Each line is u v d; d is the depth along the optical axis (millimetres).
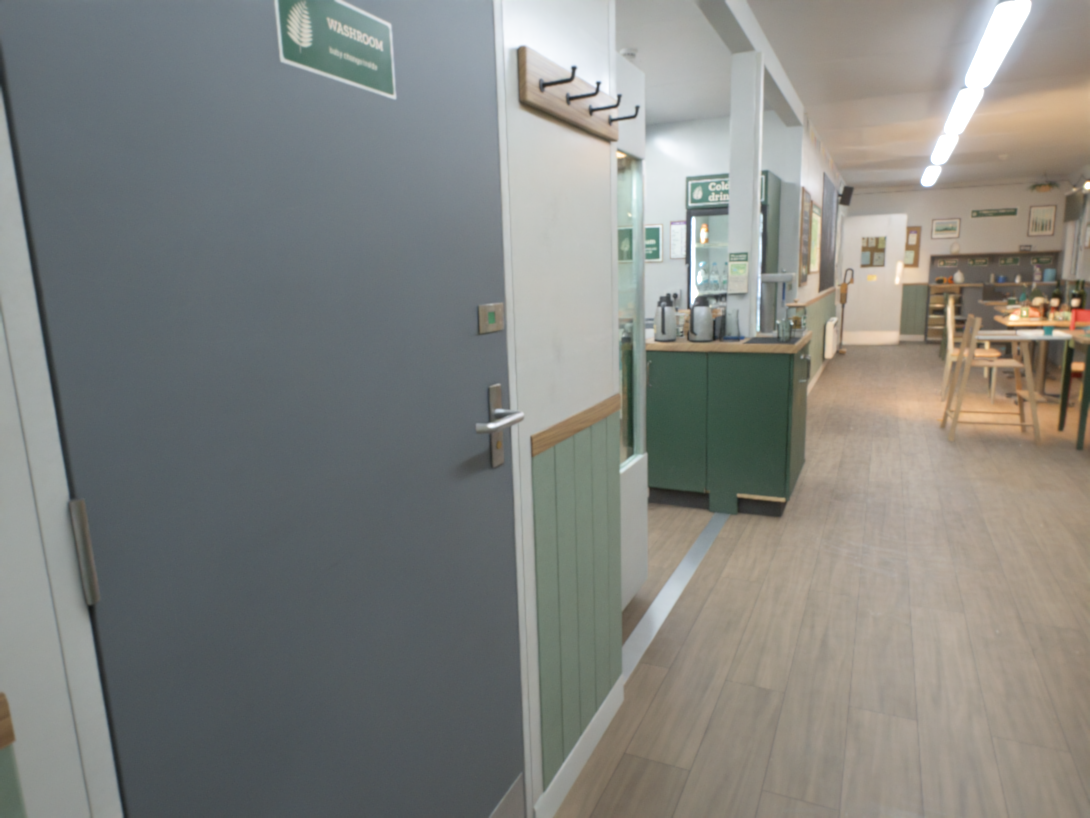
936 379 7840
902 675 2247
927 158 8493
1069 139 7423
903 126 6443
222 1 758
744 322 3836
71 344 637
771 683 2225
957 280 11058
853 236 11084
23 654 615
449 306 1186
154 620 727
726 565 3114
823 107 5565
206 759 794
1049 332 4873
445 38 1133
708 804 1731
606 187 1807
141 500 706
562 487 1648
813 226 6594
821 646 2431
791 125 5517
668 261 6172
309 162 884
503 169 1325
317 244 904
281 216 848
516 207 1379
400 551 1101
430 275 1132
